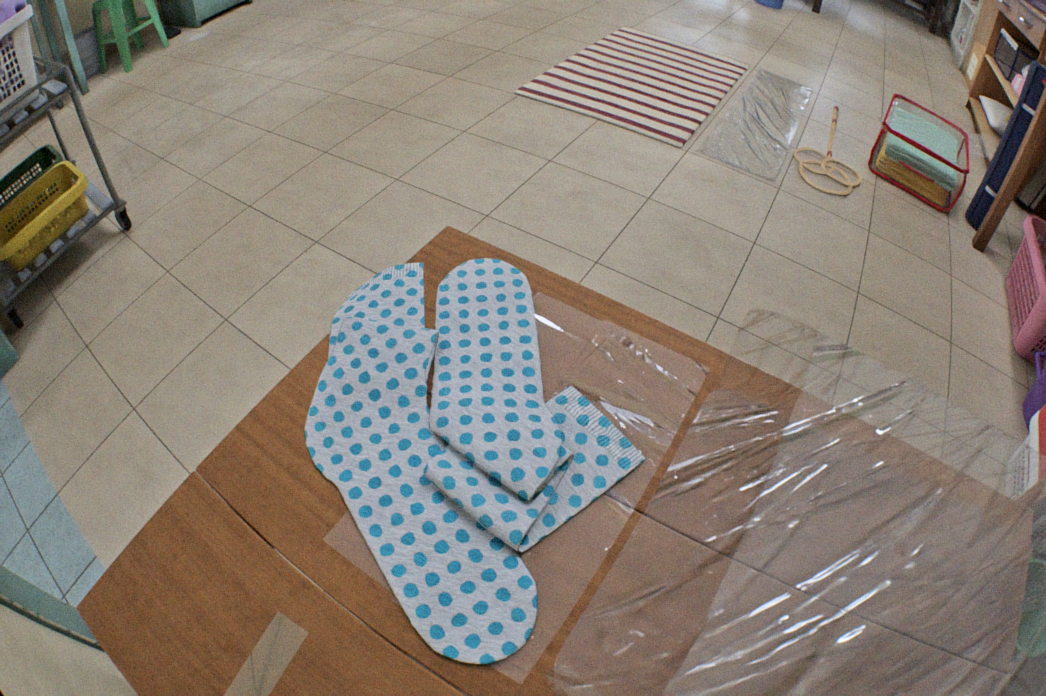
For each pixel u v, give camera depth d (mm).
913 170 1521
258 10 2720
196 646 264
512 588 305
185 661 255
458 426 365
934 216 1520
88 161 1669
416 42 2176
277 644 273
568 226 1374
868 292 1265
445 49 2114
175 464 916
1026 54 1560
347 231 1350
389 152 1585
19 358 1046
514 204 1426
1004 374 1095
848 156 1706
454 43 2159
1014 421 1000
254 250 1305
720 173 1562
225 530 319
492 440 357
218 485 340
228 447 360
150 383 1032
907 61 2621
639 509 344
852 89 2136
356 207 1413
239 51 2255
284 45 2248
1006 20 1796
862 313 1217
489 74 1944
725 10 2715
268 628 279
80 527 796
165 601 279
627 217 1405
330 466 354
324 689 259
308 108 1792
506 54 2076
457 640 283
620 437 374
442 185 1476
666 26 2410
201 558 303
